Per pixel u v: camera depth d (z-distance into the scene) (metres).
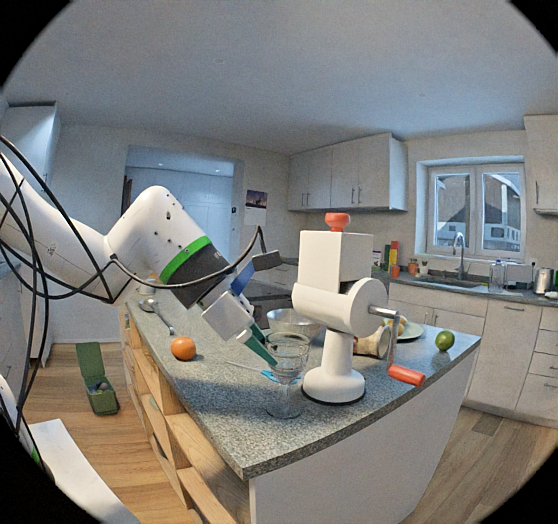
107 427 1.365
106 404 1.493
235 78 1.862
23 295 1.680
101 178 2.625
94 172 2.567
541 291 1.572
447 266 2.607
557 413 1.111
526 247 1.948
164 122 2.693
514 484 0.800
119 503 0.305
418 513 0.857
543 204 1.564
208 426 0.410
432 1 0.835
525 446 1.090
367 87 1.884
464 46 1.106
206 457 0.615
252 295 1.483
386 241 3.199
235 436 0.393
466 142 2.386
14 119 1.443
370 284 0.503
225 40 1.364
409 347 0.818
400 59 1.430
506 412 1.523
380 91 1.915
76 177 2.446
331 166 3.378
